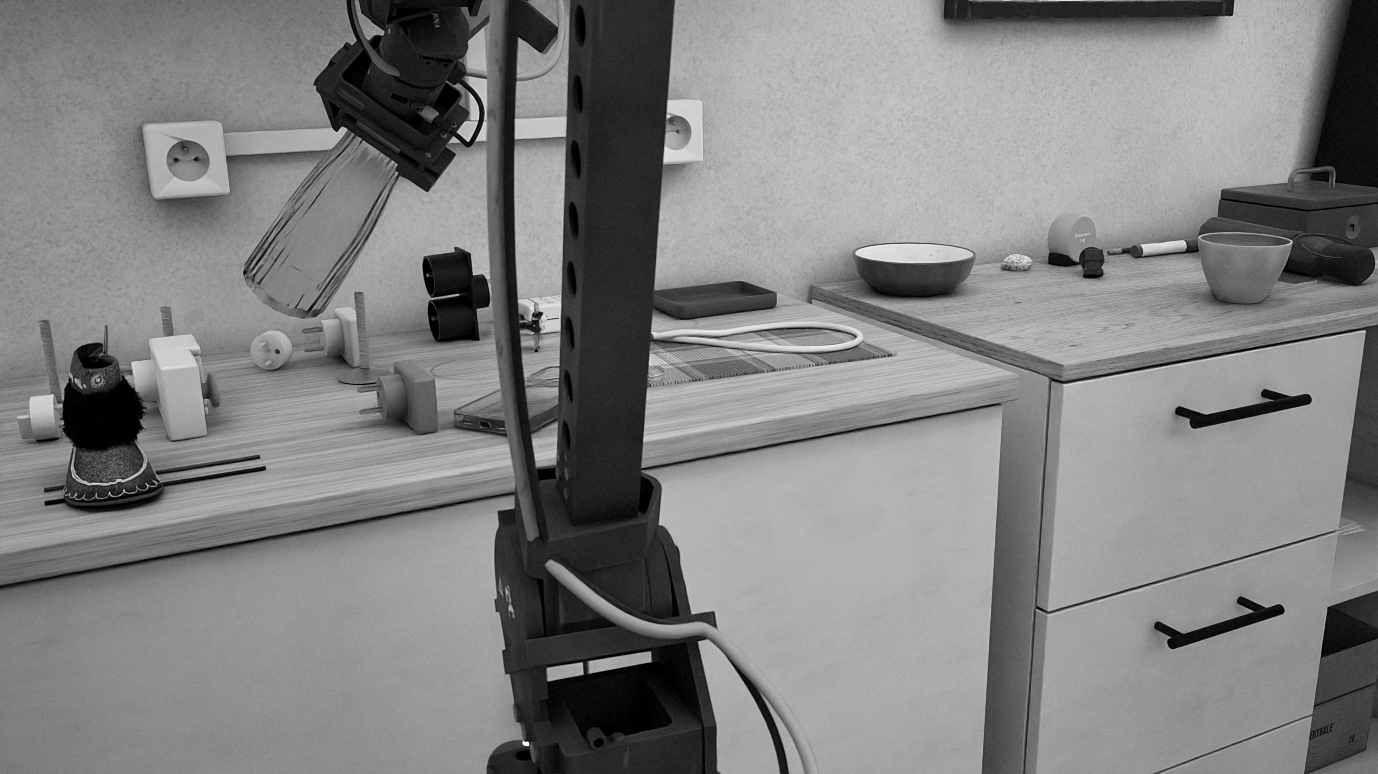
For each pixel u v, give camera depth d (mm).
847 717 1183
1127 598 1321
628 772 584
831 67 1534
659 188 509
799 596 1121
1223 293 1441
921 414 1121
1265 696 1477
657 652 654
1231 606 1406
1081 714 1333
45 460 969
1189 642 1317
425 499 924
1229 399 1319
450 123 1024
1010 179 1703
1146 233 1845
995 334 1315
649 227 517
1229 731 1461
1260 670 1460
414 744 980
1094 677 1328
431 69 940
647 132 494
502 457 960
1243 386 1324
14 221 1172
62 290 1205
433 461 954
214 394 1029
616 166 498
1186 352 1271
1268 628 1447
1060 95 1708
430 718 981
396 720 968
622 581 593
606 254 516
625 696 646
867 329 1345
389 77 953
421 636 961
